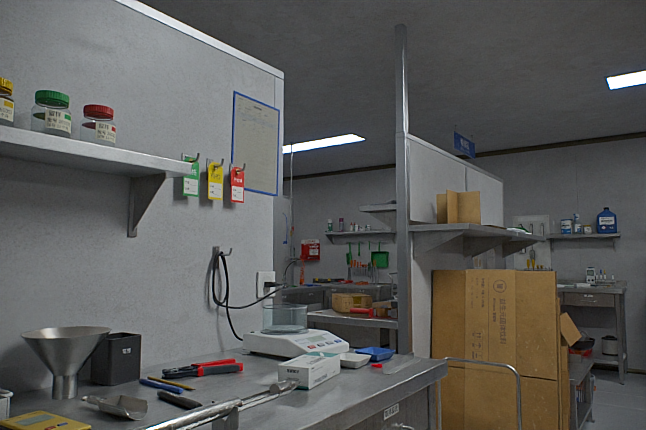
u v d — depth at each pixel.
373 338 2.659
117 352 1.053
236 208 1.523
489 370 2.472
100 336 0.956
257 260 1.589
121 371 1.059
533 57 3.065
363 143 5.340
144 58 1.276
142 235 1.244
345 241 6.861
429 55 3.034
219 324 1.441
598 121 4.488
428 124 4.587
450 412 2.548
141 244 1.240
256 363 1.267
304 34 2.751
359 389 1.014
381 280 6.484
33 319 1.021
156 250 1.276
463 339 2.576
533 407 2.326
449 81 3.478
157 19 1.314
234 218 1.514
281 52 2.990
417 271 2.603
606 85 3.546
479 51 2.976
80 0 1.140
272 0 2.389
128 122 1.228
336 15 2.536
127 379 1.069
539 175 5.425
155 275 1.270
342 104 3.994
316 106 4.047
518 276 2.471
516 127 4.692
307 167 6.735
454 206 2.617
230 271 1.488
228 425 0.730
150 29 1.295
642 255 4.814
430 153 2.833
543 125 4.622
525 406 2.347
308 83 3.517
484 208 3.634
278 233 1.681
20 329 1.000
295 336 1.347
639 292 4.806
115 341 1.051
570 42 2.853
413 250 2.568
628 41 2.840
